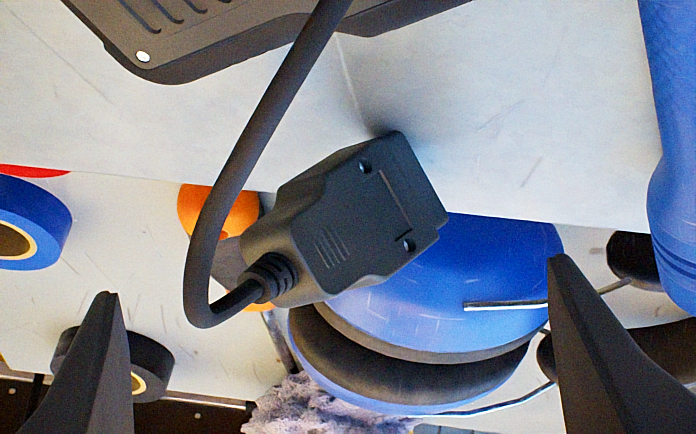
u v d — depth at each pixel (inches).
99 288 28.76
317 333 23.47
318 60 16.01
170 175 18.70
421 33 15.29
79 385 7.51
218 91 16.87
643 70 15.19
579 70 15.37
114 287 28.61
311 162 17.85
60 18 16.16
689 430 6.86
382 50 15.66
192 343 30.27
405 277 21.03
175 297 28.53
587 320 7.71
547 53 15.22
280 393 29.98
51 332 31.03
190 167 18.44
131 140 18.13
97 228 26.60
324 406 28.60
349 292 21.31
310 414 28.62
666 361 25.18
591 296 7.90
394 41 15.49
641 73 15.24
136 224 26.21
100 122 17.89
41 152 18.76
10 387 93.00
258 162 18.06
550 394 29.43
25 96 17.67
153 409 91.46
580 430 7.96
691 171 14.46
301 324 23.59
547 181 17.31
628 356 7.40
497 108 16.21
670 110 13.91
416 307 21.01
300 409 29.05
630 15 14.47
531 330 21.95
